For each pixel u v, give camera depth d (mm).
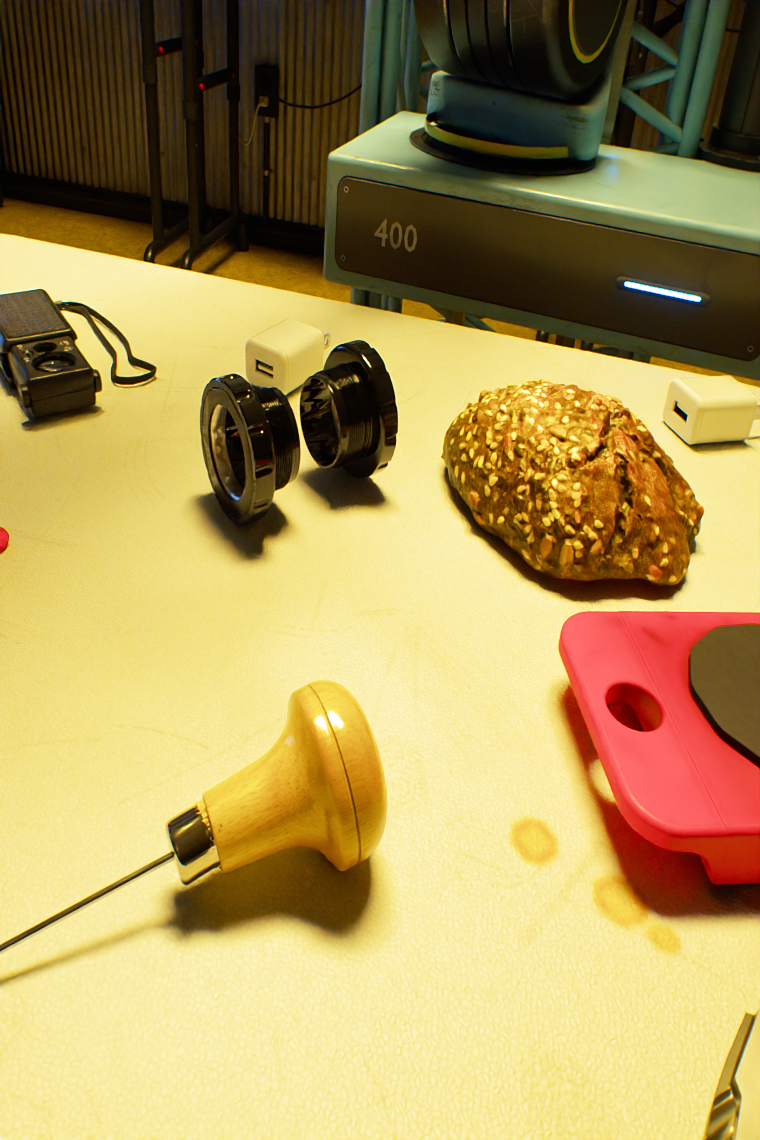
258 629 286
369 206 609
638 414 443
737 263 536
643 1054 186
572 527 310
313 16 2481
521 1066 182
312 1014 188
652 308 566
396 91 785
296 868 216
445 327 518
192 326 487
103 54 2699
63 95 2789
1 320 414
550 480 316
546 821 234
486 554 332
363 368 341
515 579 320
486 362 480
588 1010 193
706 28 664
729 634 264
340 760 194
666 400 432
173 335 475
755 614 278
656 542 315
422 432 408
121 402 407
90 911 202
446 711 263
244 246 2734
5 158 2948
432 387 448
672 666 254
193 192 2287
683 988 199
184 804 228
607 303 575
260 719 255
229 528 332
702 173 654
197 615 290
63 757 238
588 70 606
